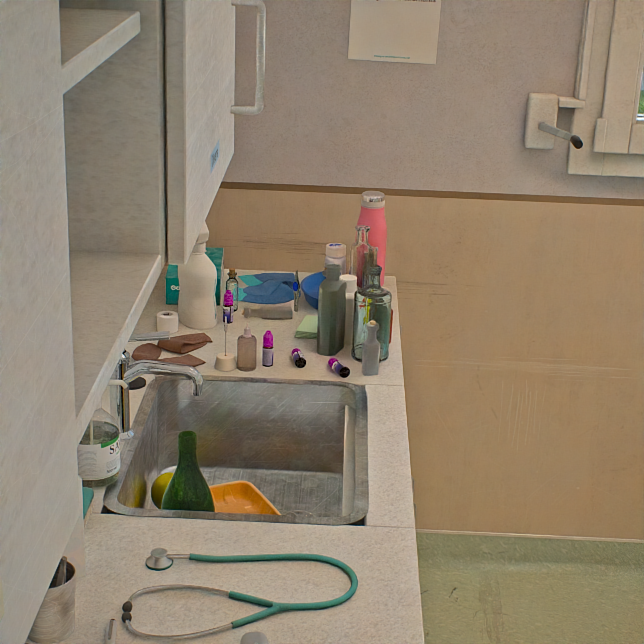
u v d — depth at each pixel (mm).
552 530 3343
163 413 2316
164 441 2339
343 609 1624
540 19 2857
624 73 2845
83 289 1006
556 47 2879
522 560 3377
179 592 1647
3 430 532
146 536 1777
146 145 1065
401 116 2949
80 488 1627
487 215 3030
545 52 2884
